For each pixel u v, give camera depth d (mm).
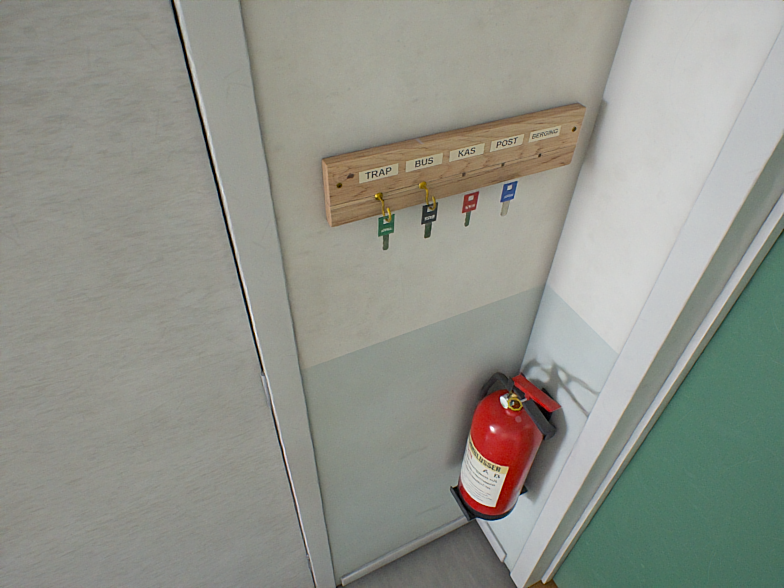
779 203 652
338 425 1015
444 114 661
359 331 861
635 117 725
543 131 731
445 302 915
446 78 629
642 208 760
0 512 777
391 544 1565
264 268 680
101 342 665
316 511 1189
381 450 1158
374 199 675
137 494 894
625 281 831
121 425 773
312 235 691
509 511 1275
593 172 825
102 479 830
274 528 1194
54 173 515
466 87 650
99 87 485
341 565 1493
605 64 728
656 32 660
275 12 500
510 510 1274
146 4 461
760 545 864
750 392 799
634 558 1188
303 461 1026
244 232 631
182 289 668
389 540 1536
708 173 652
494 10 600
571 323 987
